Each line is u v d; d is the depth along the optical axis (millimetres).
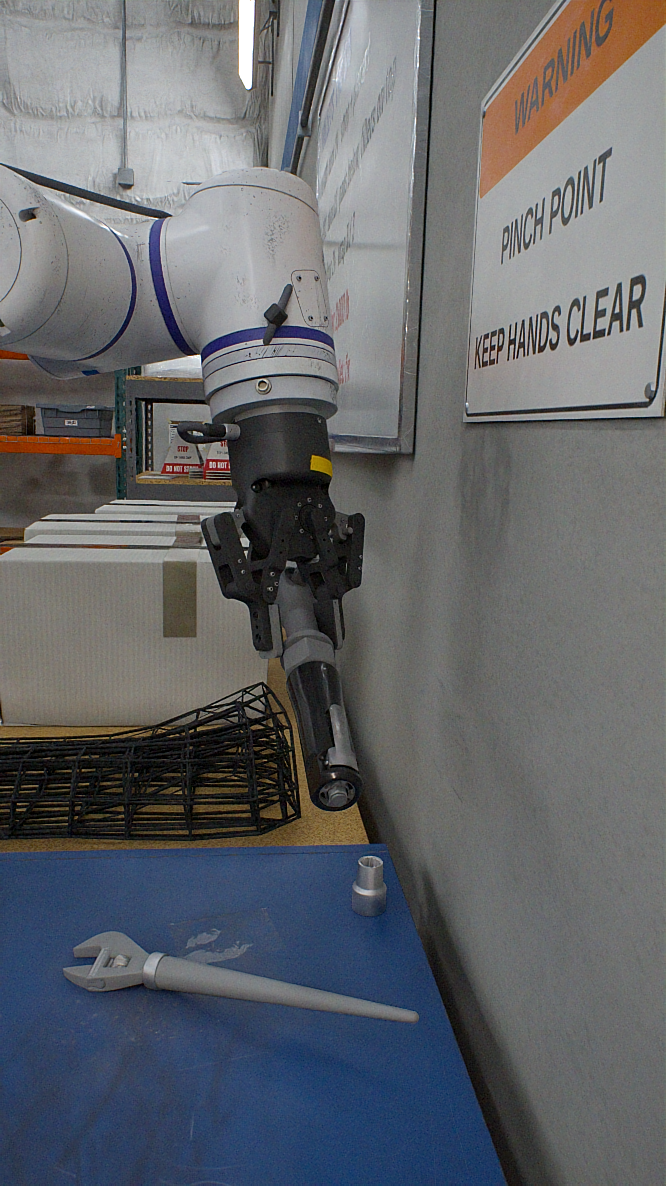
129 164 6073
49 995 633
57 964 669
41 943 696
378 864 752
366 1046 590
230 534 586
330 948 701
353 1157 500
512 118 614
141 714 1277
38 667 1250
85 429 5575
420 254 916
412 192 903
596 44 470
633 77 425
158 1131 514
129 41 5944
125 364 663
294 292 599
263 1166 492
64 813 943
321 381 610
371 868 745
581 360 486
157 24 5963
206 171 6139
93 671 1257
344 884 801
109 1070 561
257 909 754
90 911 743
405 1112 534
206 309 610
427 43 877
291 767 1145
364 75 1281
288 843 934
